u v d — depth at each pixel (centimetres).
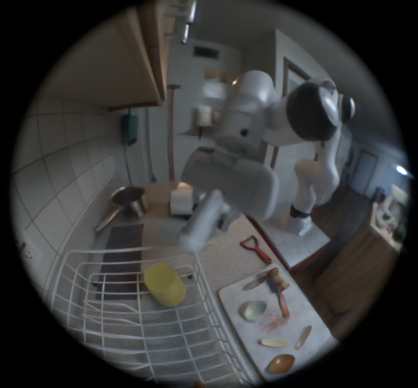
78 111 21.7
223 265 31.3
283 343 9.9
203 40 77.1
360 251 43.6
